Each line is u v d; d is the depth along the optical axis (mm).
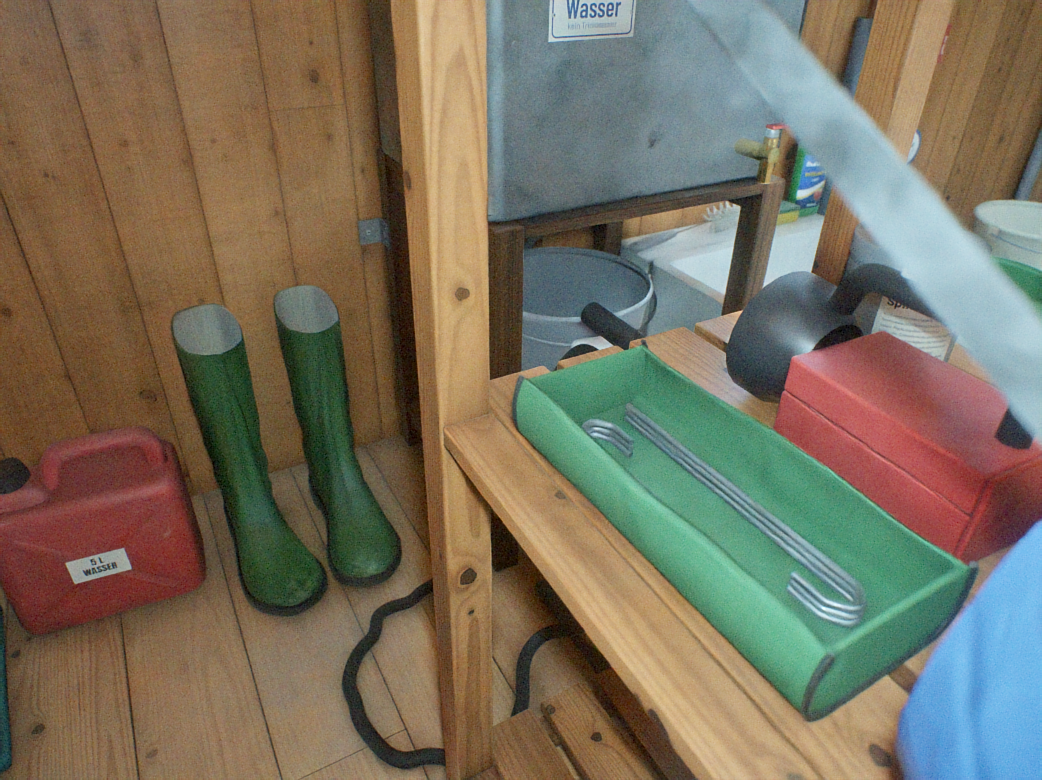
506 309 883
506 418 514
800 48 180
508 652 996
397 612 1051
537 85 784
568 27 769
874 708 327
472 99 403
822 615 361
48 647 992
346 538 1102
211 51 953
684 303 1286
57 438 1095
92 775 845
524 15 740
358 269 1203
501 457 476
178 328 1029
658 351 598
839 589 375
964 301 160
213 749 873
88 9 870
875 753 309
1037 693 179
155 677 955
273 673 963
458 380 493
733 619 333
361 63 1050
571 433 425
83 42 883
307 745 880
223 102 988
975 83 1760
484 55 395
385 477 1305
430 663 980
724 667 345
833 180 181
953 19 1614
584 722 803
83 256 995
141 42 911
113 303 1042
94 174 955
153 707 919
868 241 531
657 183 930
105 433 958
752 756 307
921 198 162
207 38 944
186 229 1043
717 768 303
